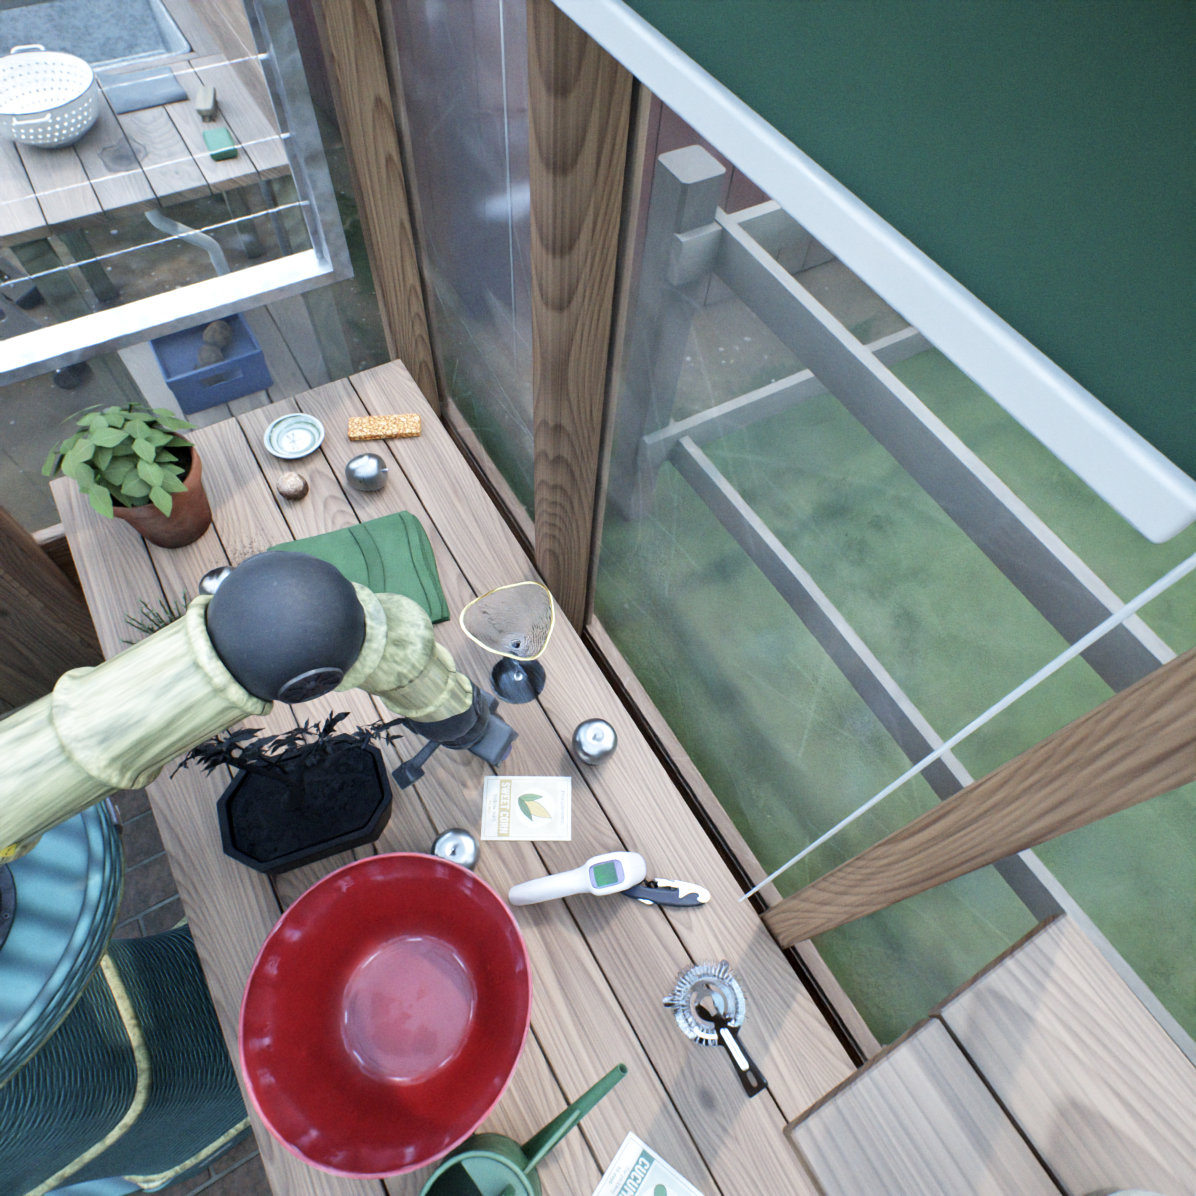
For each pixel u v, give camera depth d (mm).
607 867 912
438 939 929
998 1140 402
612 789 1041
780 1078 882
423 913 922
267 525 1224
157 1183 1236
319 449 1306
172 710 486
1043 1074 418
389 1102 832
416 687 644
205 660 477
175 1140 1152
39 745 485
